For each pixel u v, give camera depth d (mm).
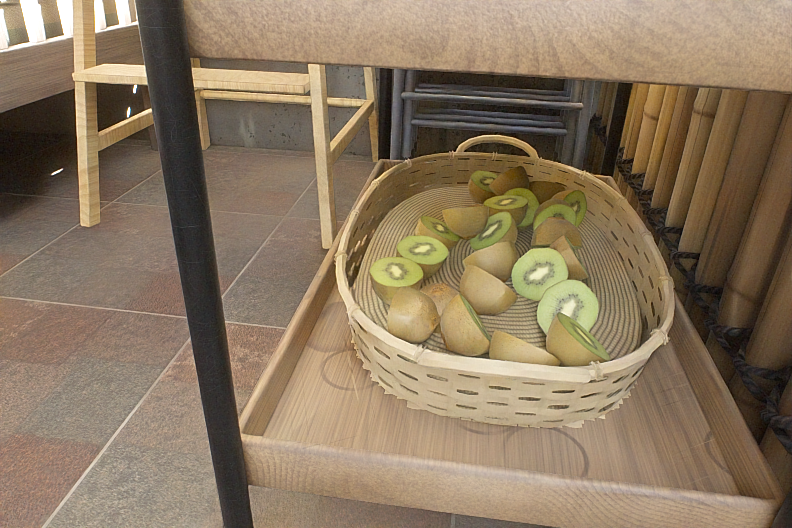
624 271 668
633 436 478
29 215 1206
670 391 530
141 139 1691
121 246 1094
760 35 250
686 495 386
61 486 605
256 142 1646
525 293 601
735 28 250
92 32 1050
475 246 677
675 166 888
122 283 975
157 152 1598
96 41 1252
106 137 1154
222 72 1052
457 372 451
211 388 364
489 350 484
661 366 562
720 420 473
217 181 1413
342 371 541
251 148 1653
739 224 662
